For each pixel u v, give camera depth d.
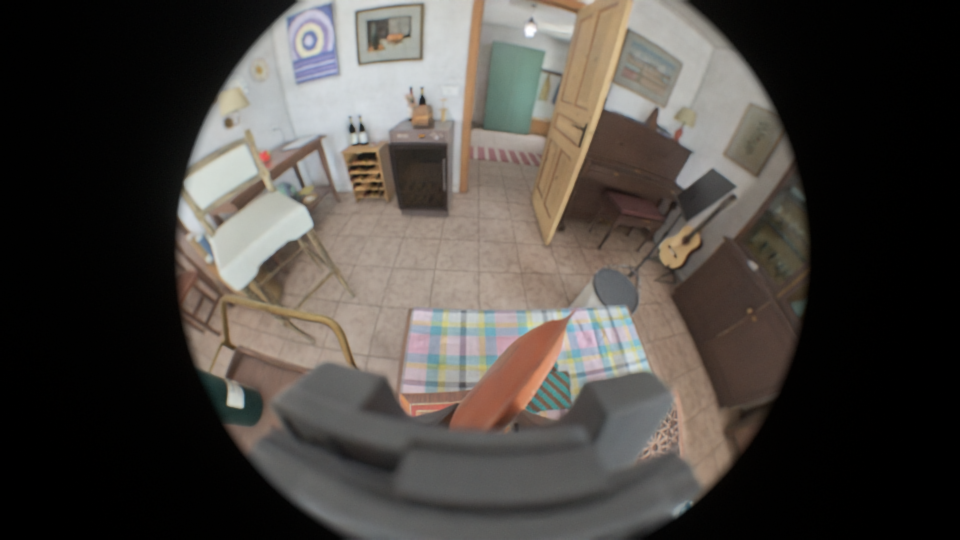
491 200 2.247
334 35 0.880
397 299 1.271
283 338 0.891
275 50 0.767
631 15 0.871
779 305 0.568
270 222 0.577
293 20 0.635
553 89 4.244
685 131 1.559
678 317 1.427
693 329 1.279
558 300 1.440
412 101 1.276
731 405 0.713
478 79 4.042
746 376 0.681
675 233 1.883
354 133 1.522
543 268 1.640
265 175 0.670
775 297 0.616
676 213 1.858
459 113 1.638
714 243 1.373
